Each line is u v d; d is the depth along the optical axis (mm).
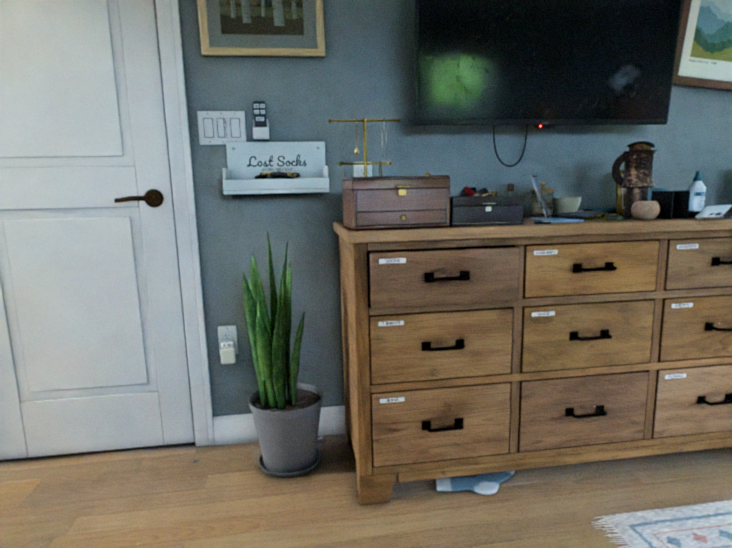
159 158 1728
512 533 1394
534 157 1929
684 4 1879
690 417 1656
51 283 1747
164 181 1743
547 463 1608
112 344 1815
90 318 1787
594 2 1668
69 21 1617
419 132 1846
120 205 1735
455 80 1661
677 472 1671
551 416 1575
